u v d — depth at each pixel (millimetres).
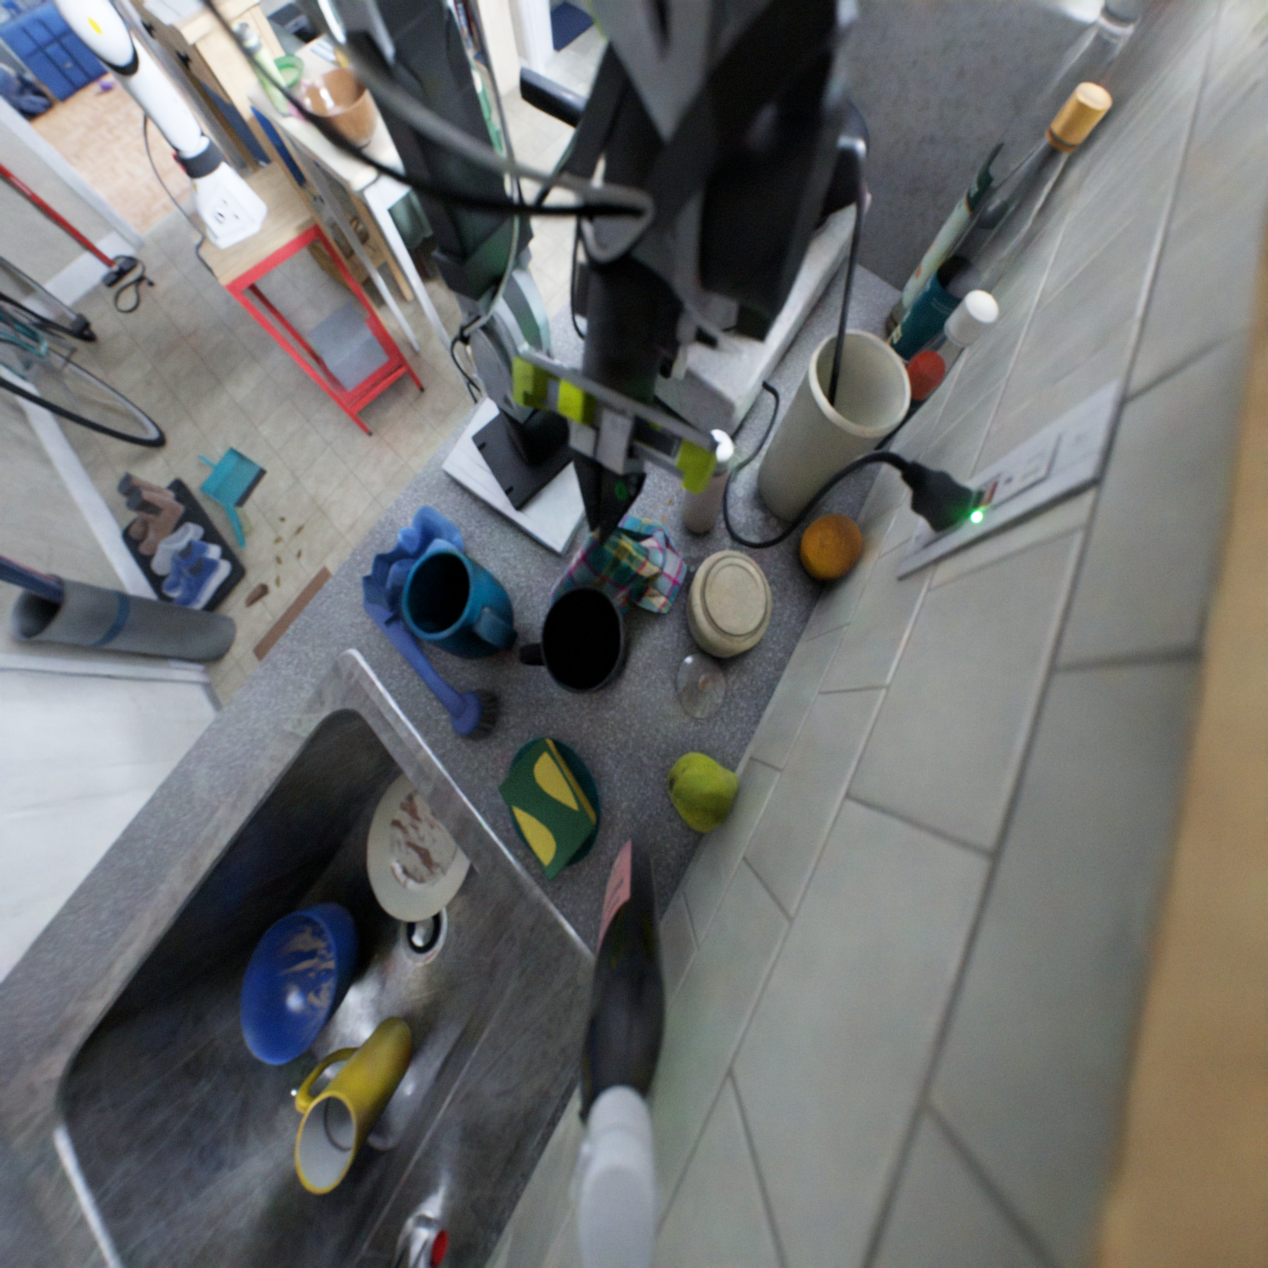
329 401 1556
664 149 103
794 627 375
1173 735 81
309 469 1469
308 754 351
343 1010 426
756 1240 106
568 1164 234
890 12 372
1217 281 132
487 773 338
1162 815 76
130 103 2140
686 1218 132
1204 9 272
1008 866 99
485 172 204
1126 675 96
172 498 1381
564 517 387
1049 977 80
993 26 336
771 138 103
